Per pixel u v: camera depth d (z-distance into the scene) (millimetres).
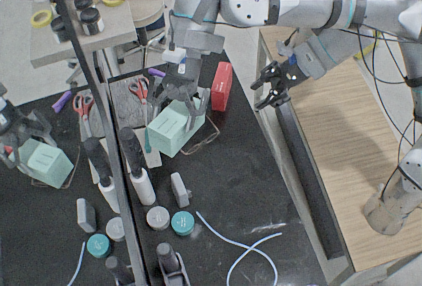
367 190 1325
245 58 2515
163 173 1180
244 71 2454
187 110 911
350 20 727
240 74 2442
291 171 1896
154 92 901
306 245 1042
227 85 1260
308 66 952
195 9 786
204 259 1034
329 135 1455
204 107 862
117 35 874
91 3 876
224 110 1293
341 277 1315
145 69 1412
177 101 930
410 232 1230
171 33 819
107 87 1490
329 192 1329
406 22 724
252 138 1236
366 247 1214
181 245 1058
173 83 868
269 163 1186
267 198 1124
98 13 842
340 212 1287
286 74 1010
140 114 1303
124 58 2560
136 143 982
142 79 1381
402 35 814
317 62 939
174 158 1207
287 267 1012
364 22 733
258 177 1162
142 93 1351
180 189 1060
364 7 705
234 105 1308
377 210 1208
